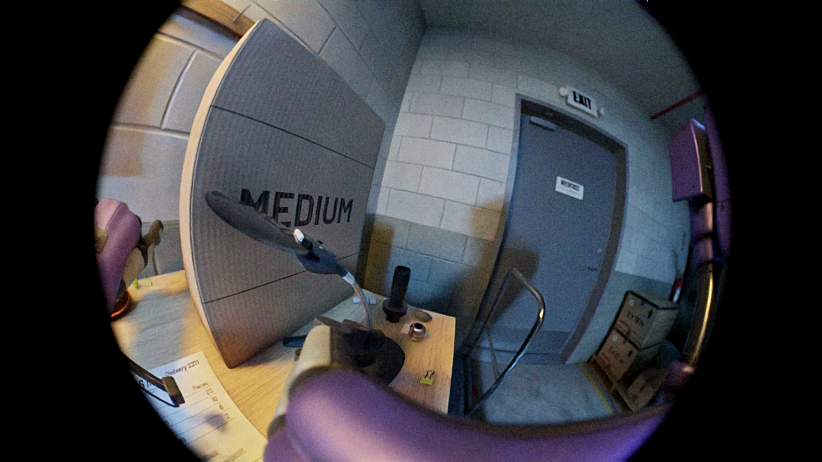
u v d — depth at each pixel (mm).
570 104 909
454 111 1173
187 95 106
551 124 1096
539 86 988
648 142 660
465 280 1225
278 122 150
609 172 1008
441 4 819
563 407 536
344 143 276
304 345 63
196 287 86
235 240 134
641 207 783
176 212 170
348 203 334
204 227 95
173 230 163
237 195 128
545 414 538
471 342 1395
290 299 226
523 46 960
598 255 1085
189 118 141
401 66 1038
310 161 219
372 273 1383
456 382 796
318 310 297
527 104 1073
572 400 563
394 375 208
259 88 109
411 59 1140
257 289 166
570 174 1133
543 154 1184
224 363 101
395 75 1011
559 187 1168
